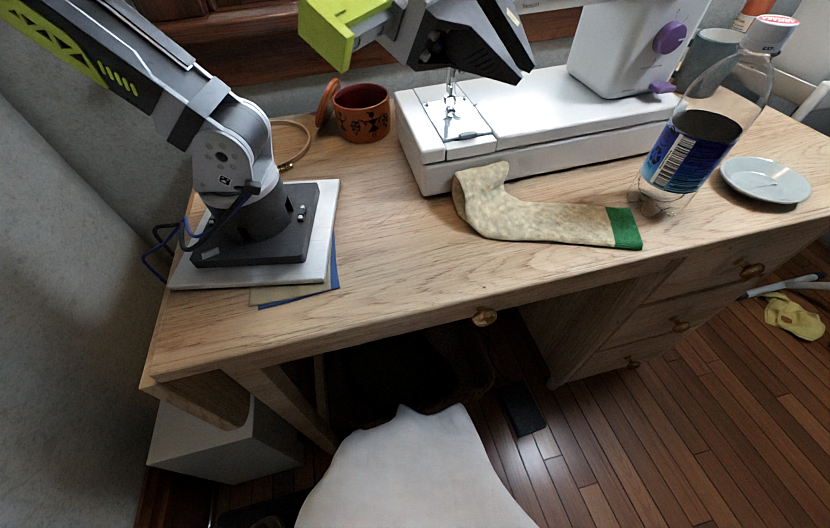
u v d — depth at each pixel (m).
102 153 0.692
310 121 0.666
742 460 0.905
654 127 0.498
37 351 0.550
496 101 0.508
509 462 0.927
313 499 0.518
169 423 0.685
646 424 0.970
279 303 0.396
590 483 0.889
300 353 0.452
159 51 0.309
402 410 0.618
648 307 0.632
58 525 0.526
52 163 0.654
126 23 0.292
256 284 0.409
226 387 0.518
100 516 0.597
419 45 0.194
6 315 0.516
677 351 1.101
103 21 0.280
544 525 0.839
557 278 0.403
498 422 0.992
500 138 0.448
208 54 0.593
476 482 0.506
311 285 0.410
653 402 1.006
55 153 0.665
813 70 0.607
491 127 0.464
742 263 0.555
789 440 0.928
